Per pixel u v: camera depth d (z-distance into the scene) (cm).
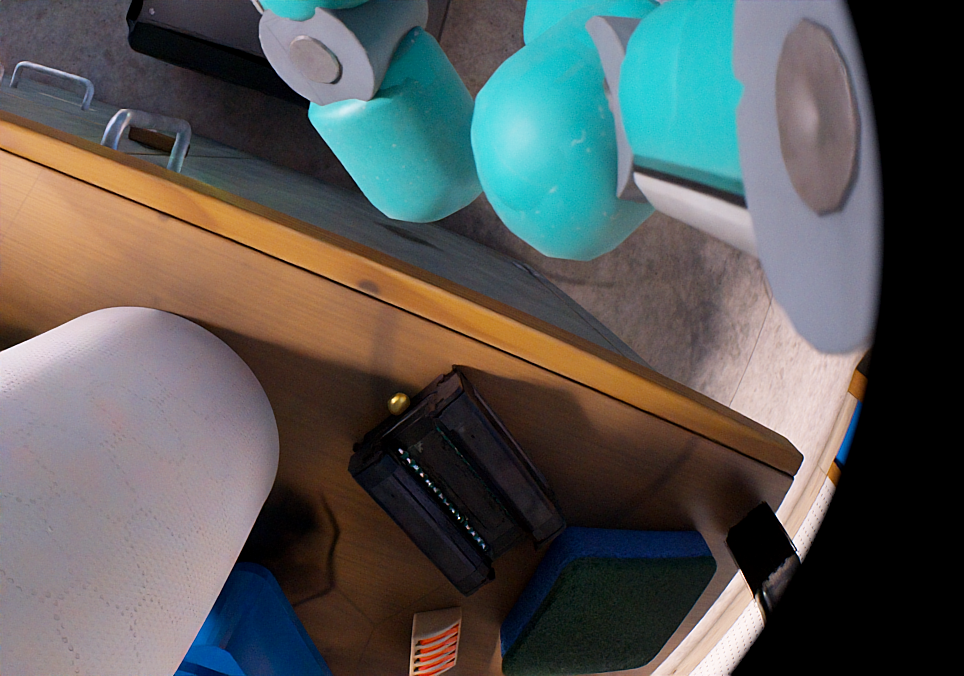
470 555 16.6
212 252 21.8
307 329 20.8
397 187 7.2
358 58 6.2
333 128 7.2
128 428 14.4
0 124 24.8
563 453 17.2
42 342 18.6
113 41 119.5
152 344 19.2
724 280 73.9
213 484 15.2
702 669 53.7
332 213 55.6
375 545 20.3
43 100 77.1
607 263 86.4
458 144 6.7
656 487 15.3
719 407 14.9
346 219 54.8
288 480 21.5
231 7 84.3
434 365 19.1
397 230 61.3
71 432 13.2
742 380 71.1
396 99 6.5
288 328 21.0
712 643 58.0
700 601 13.1
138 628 10.0
